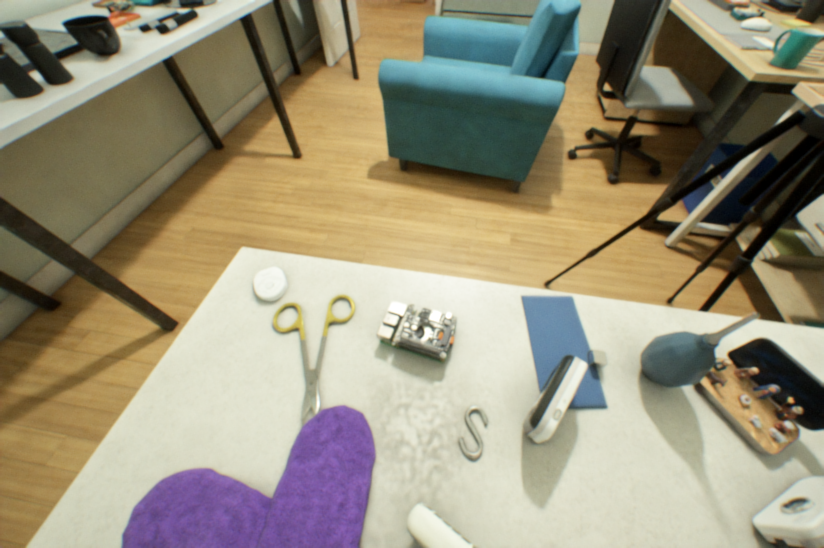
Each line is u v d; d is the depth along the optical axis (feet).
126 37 3.329
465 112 4.691
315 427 1.037
